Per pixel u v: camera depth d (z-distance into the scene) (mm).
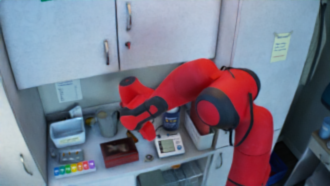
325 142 1581
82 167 1219
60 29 891
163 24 1023
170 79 753
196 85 683
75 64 995
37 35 869
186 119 1473
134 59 1074
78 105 1554
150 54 1085
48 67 959
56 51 934
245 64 1101
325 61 1906
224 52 1117
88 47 973
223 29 1084
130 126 905
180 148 1338
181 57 1145
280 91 1300
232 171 712
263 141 610
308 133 2249
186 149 1385
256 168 653
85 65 1013
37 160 1078
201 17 1058
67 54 958
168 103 774
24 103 1049
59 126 1416
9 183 1052
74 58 979
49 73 975
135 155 1282
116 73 1517
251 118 598
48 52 924
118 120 1566
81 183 1186
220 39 1127
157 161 1313
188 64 705
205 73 669
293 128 2465
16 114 896
